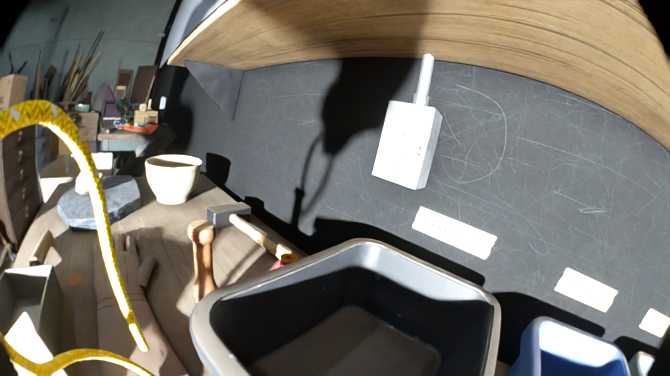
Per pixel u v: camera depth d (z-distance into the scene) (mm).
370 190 398
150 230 368
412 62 323
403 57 328
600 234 152
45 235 157
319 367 206
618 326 91
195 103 1009
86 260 210
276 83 547
